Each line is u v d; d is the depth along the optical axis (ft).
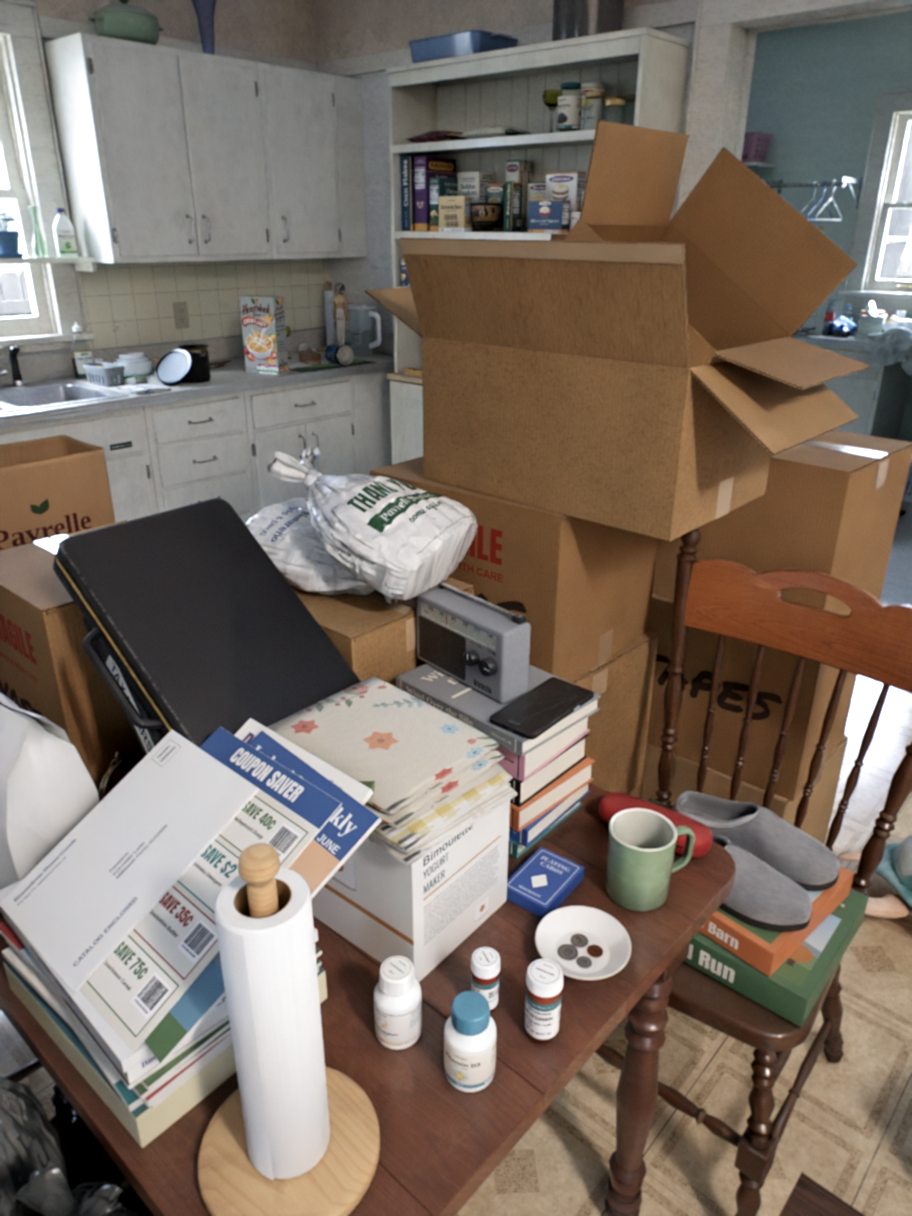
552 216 10.545
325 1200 2.349
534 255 3.948
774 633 4.950
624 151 4.117
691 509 4.178
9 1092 2.870
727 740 5.997
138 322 12.418
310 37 13.237
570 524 4.530
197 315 13.075
